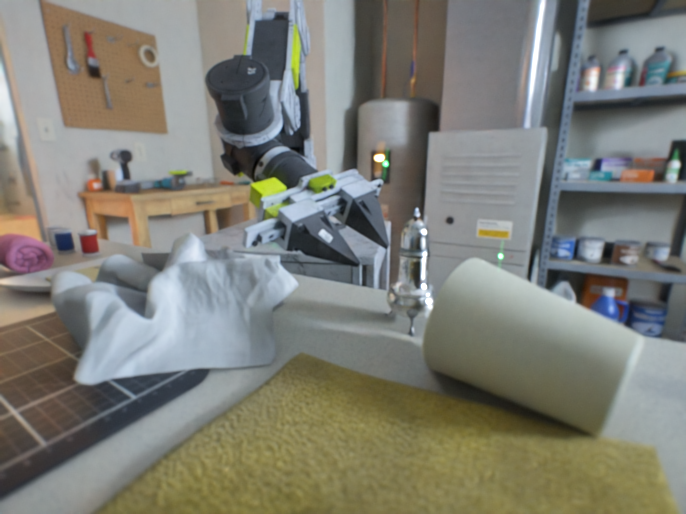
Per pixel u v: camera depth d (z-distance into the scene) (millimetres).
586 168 2005
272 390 245
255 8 524
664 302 1978
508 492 170
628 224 2105
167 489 171
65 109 1867
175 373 268
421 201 2267
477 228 1837
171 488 172
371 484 175
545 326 204
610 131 2045
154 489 171
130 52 2111
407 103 2074
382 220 397
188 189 2114
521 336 206
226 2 2338
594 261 1906
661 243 1961
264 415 221
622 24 1918
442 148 1829
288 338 328
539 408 210
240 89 335
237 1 2296
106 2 1990
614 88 1715
